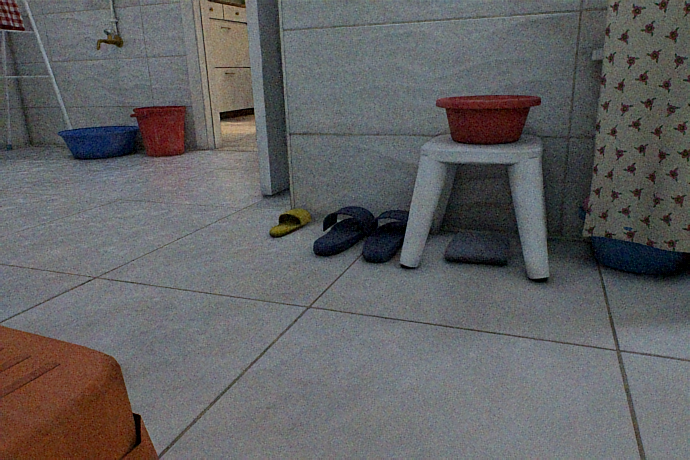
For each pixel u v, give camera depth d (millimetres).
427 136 1217
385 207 1305
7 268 1102
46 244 1256
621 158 896
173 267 1077
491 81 1132
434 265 1040
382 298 897
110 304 911
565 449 533
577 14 1039
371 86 1229
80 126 3017
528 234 931
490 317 817
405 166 1256
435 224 1219
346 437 560
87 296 948
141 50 2720
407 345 742
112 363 308
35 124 3137
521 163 916
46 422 254
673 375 653
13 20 2644
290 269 1045
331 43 1233
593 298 872
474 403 610
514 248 1122
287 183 1733
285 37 1269
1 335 339
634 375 655
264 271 1039
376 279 979
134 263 1107
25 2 2692
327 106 1282
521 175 920
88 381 284
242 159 2412
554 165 1136
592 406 598
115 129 2855
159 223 1403
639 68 847
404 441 552
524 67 1101
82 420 269
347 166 1310
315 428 576
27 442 244
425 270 1015
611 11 813
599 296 878
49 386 281
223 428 581
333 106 1277
